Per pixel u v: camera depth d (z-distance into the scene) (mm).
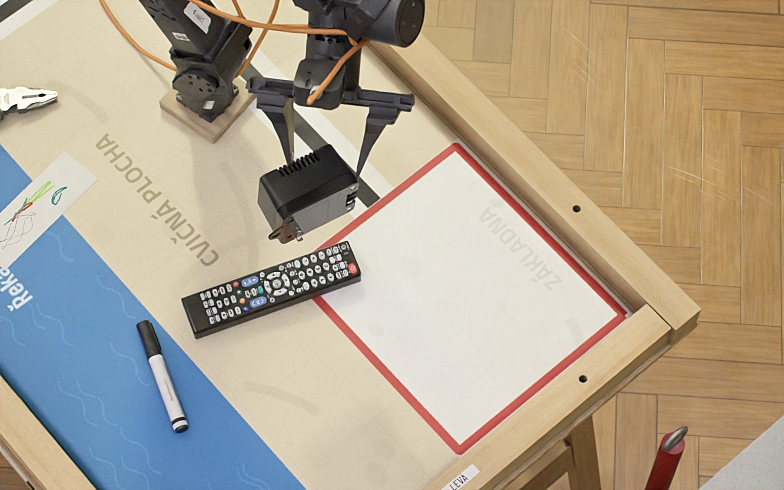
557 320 2286
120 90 2417
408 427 2233
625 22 3237
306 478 2210
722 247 3068
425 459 2217
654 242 3072
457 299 2299
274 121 2100
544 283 2306
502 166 2345
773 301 3030
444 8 3250
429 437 2228
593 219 2293
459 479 2163
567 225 2298
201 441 2229
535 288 2303
